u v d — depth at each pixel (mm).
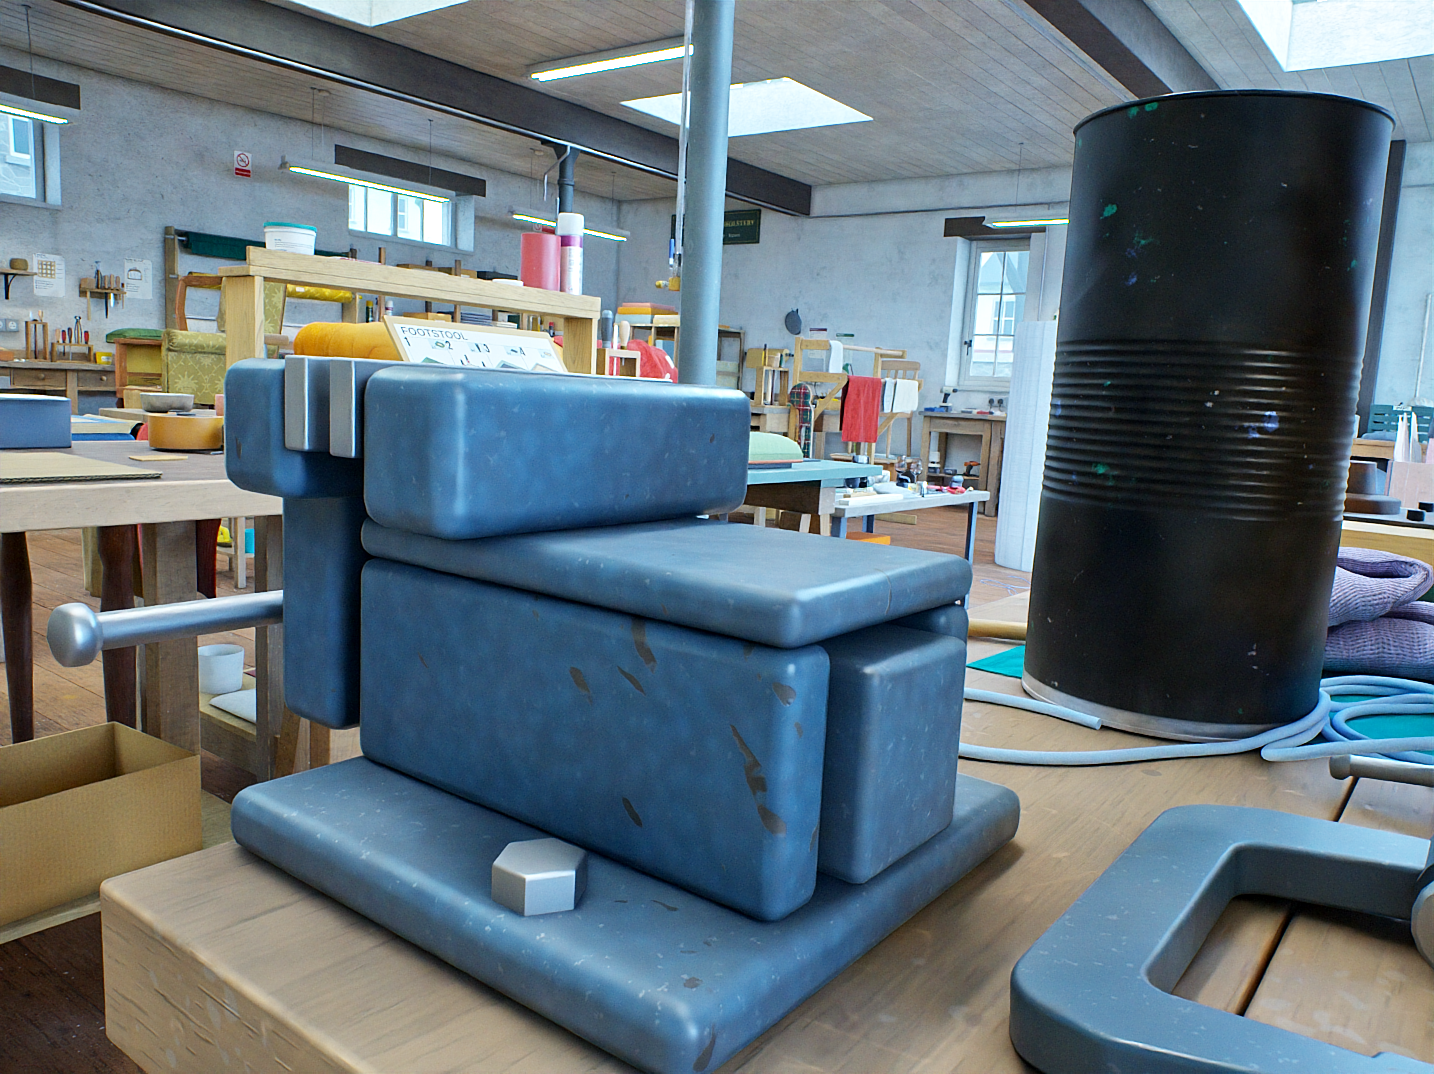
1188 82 6106
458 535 206
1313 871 224
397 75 6822
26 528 1115
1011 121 7846
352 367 214
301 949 194
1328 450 335
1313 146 315
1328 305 325
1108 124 346
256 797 226
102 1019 1554
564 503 224
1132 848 228
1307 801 297
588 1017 166
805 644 179
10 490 1099
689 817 189
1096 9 4835
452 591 223
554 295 2618
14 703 2267
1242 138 317
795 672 175
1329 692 407
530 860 187
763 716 177
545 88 7670
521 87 7633
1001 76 6773
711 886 187
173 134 8232
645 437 242
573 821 207
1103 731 352
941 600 216
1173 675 342
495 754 219
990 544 7378
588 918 182
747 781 180
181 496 1244
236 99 8422
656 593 189
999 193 9560
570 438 223
